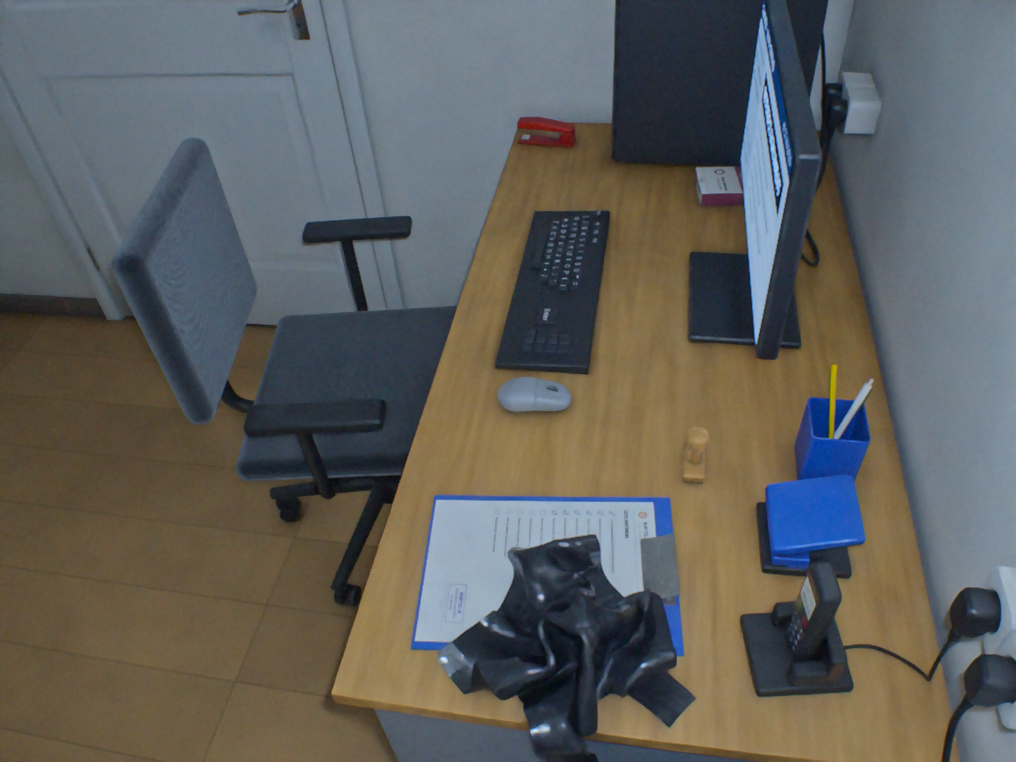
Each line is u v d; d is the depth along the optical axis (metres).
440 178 2.064
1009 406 0.804
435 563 1.035
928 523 1.007
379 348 1.743
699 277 1.404
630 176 1.682
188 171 1.423
